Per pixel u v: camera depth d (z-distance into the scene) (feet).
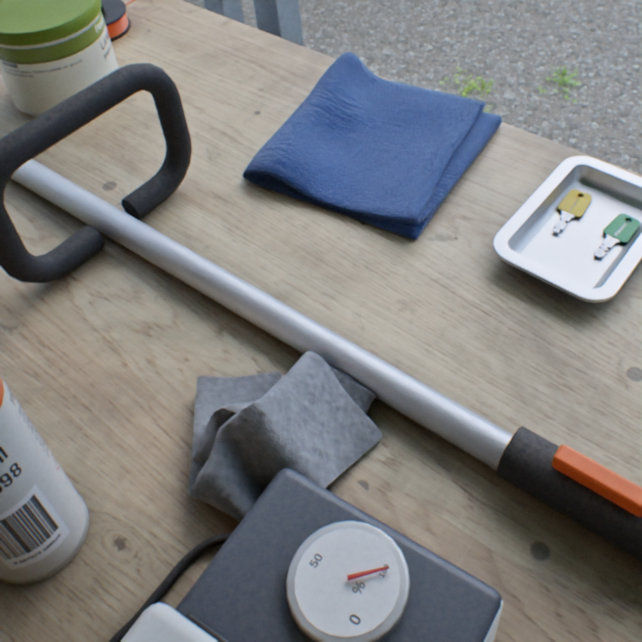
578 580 1.525
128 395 1.860
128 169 2.467
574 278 2.075
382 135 2.494
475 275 2.105
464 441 1.680
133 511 1.651
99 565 1.571
